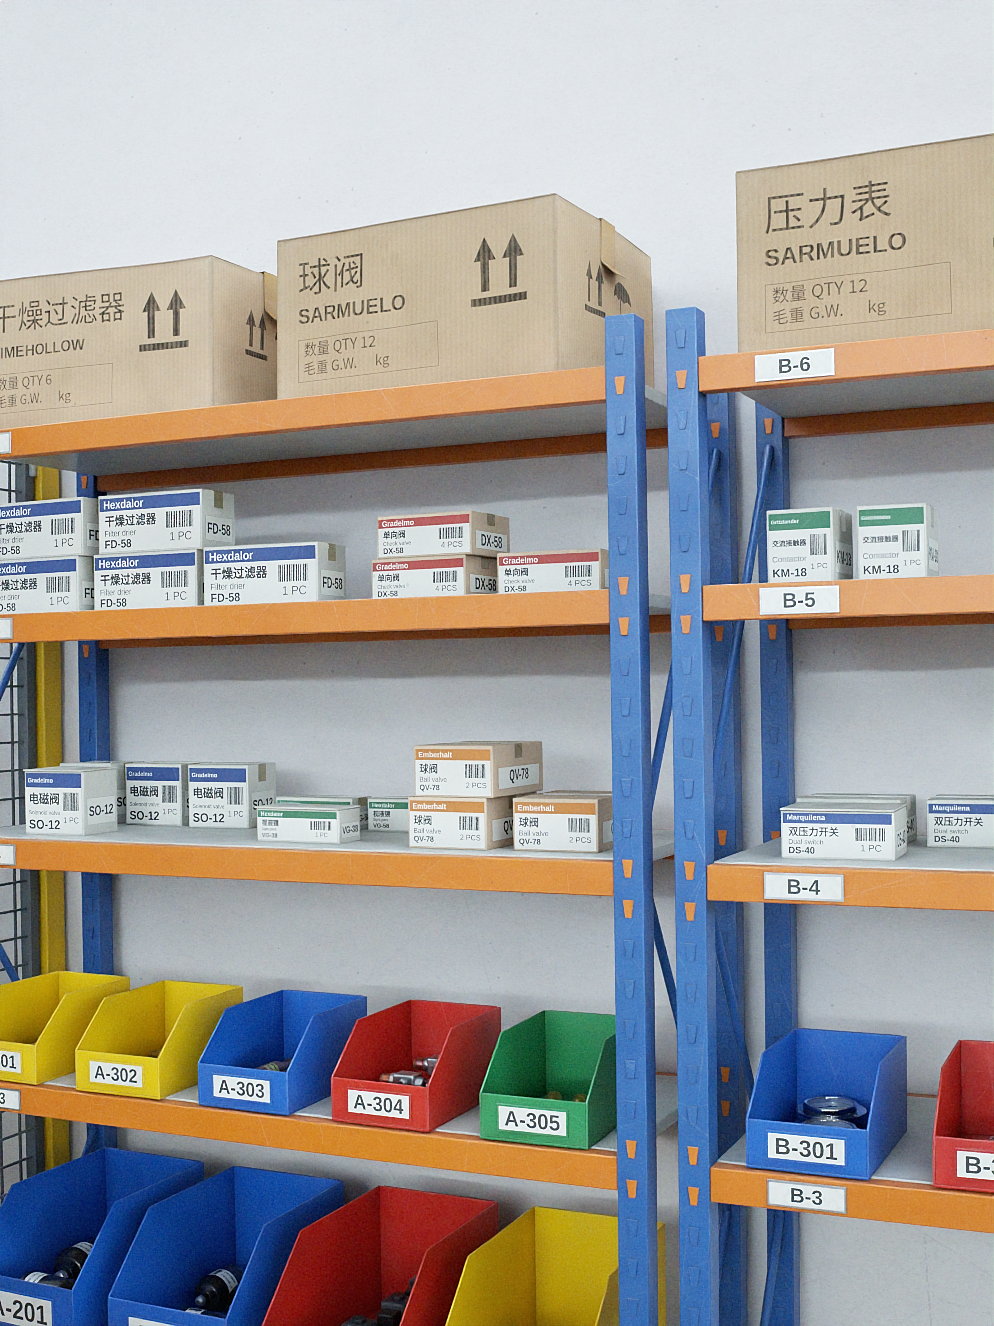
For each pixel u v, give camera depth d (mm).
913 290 1904
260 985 2788
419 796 2202
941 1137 1849
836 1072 2127
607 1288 2124
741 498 2433
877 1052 2104
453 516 2221
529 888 2059
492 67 2608
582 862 2029
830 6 2376
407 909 2668
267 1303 2358
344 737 2719
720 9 2447
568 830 2116
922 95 2320
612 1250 2374
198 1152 2842
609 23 2523
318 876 2189
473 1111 2229
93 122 2946
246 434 2250
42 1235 2617
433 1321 2256
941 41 2308
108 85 2932
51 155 2987
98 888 2849
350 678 2714
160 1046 2563
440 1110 2156
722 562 2375
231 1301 2482
